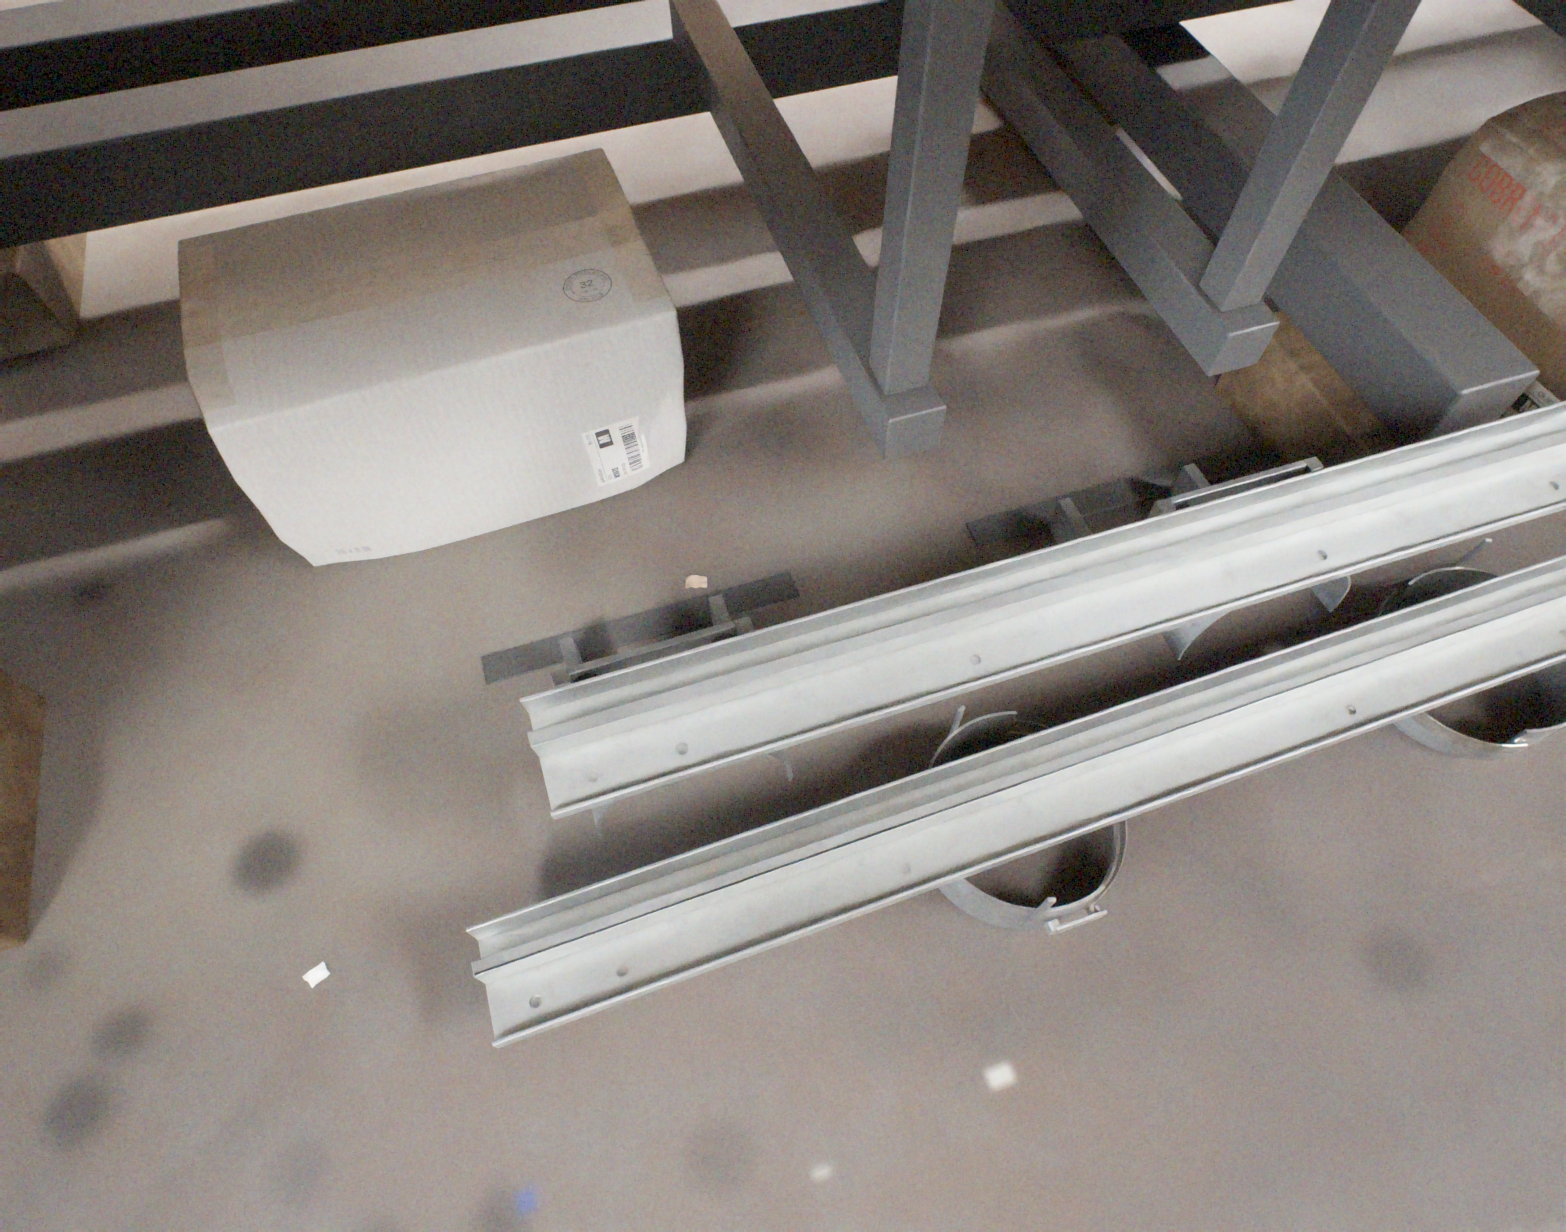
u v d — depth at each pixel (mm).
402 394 739
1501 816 766
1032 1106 659
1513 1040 681
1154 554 661
